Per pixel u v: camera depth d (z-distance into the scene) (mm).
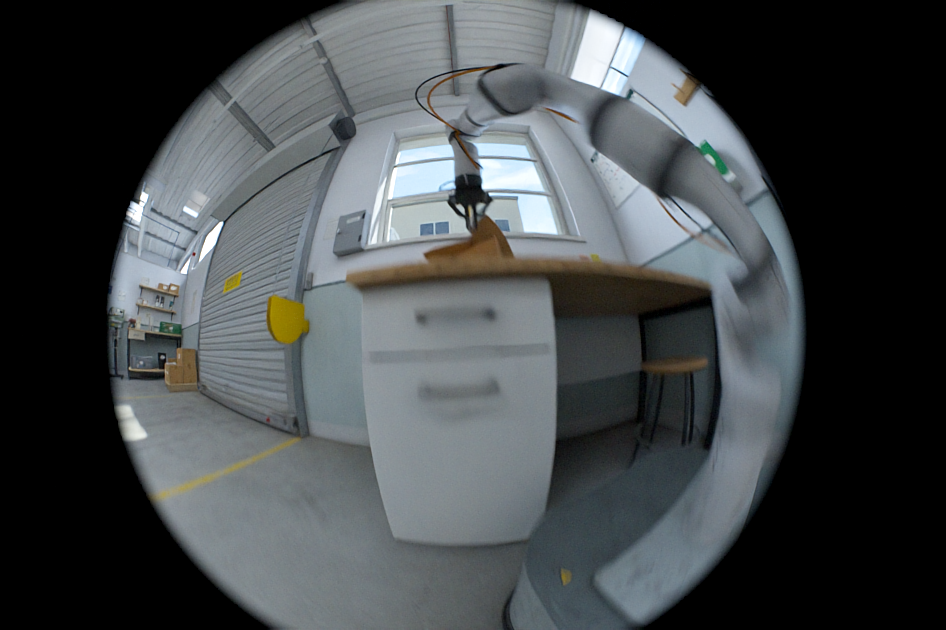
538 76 101
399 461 359
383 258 1121
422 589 187
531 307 376
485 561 282
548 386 360
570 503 214
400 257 1115
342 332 1092
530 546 148
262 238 1171
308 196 1166
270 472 507
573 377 916
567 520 178
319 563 186
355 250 1103
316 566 171
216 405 974
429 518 341
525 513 330
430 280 395
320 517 374
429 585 202
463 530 333
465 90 1282
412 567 259
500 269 352
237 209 1412
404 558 289
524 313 375
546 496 332
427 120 1275
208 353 1126
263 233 1183
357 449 960
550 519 191
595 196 1100
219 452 419
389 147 1274
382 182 1256
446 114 1277
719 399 294
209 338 1156
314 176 1196
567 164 1141
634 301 592
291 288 1050
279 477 503
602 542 110
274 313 803
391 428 367
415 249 1115
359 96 1116
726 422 53
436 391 323
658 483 157
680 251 554
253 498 300
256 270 1138
